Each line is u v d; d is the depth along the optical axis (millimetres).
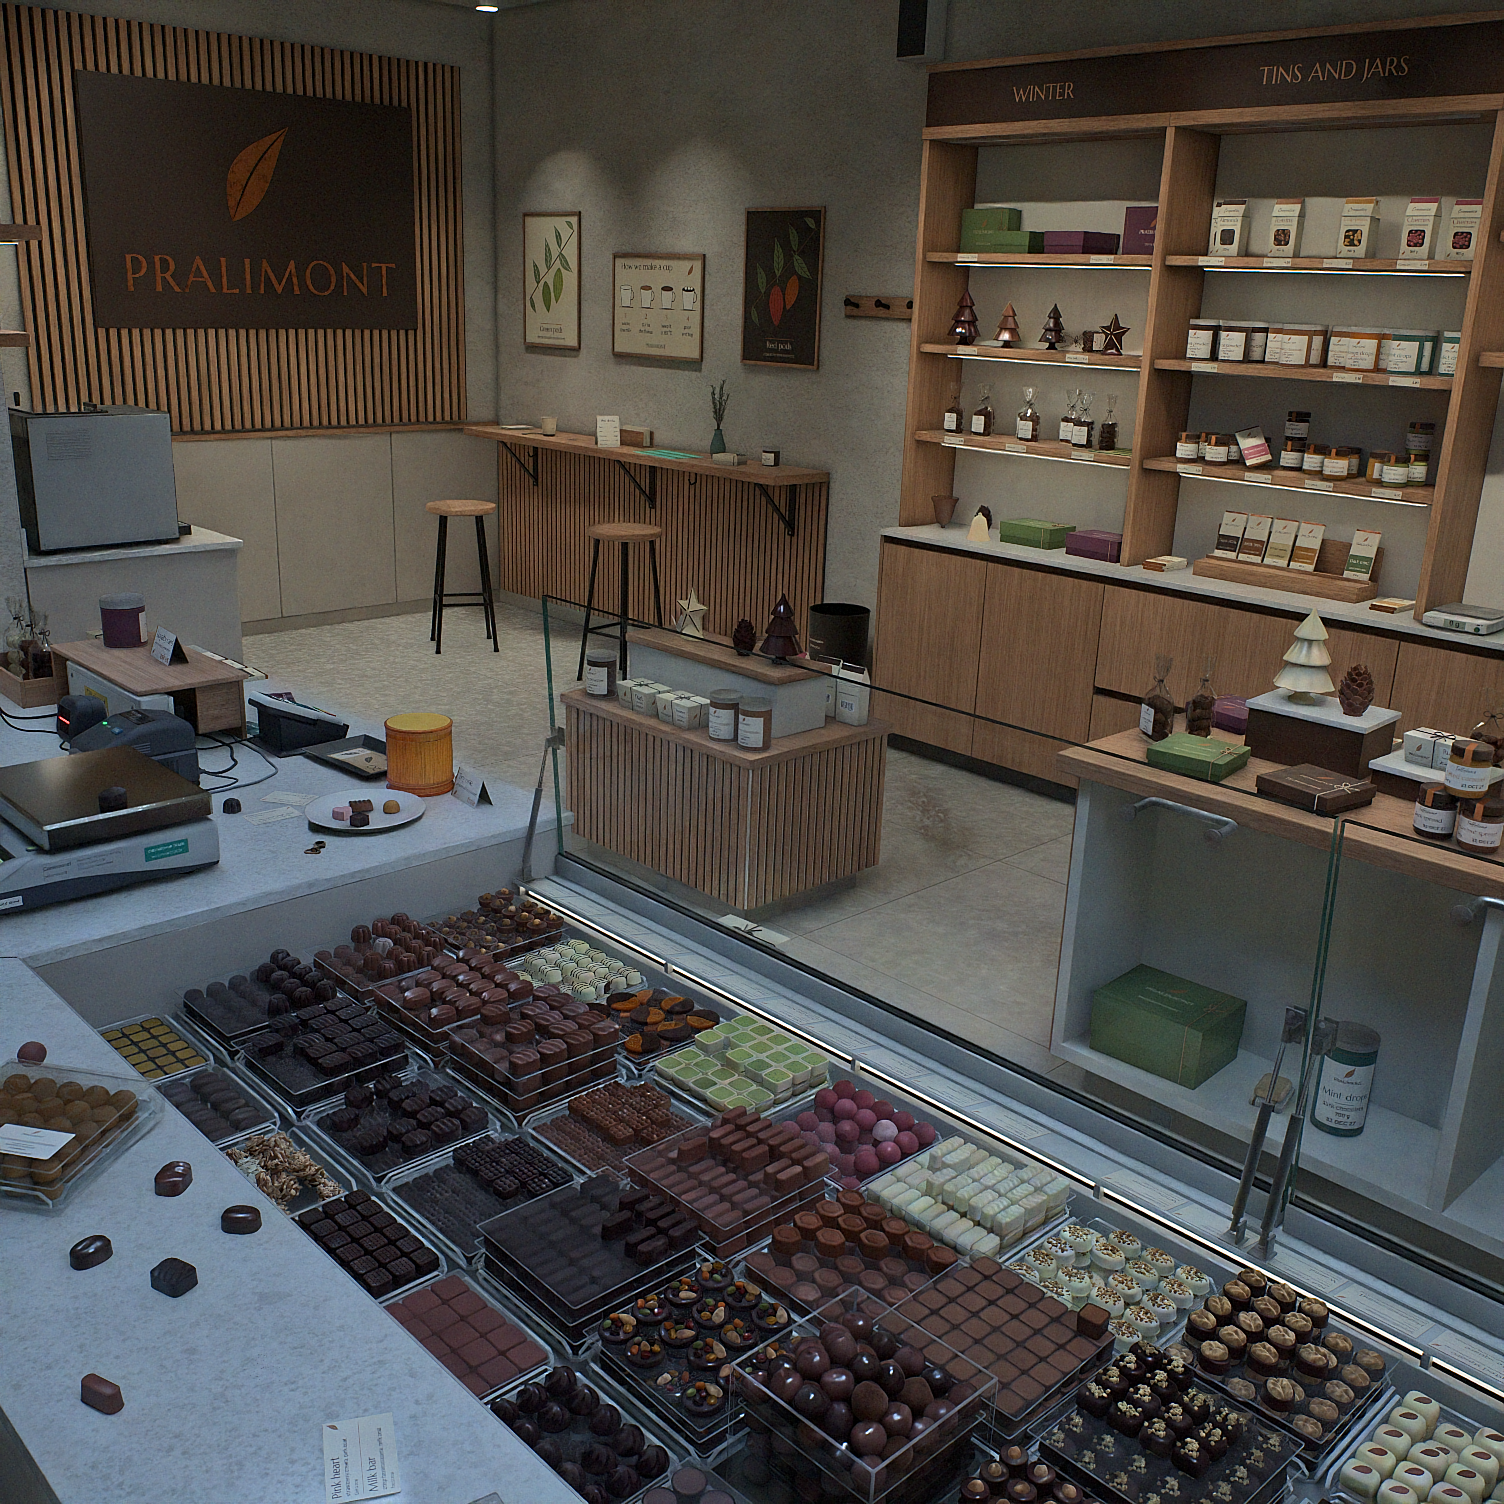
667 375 6885
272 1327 1208
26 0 5908
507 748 5640
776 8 5991
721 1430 1278
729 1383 1290
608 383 7207
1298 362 4459
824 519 6308
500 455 7953
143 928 1947
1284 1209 1554
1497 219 3962
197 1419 1107
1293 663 3068
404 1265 1465
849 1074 1859
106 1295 1238
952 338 5553
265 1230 1331
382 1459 1074
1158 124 4561
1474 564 4404
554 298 7378
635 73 6663
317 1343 1192
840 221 5957
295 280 6923
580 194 7097
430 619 7724
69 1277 1258
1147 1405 1248
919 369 5467
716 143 6378
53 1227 1323
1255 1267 1494
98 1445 1078
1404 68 4025
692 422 6820
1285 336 4465
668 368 6871
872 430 6041
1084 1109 1707
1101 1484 1195
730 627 6869
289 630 7380
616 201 6918
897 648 5631
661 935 2206
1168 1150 1631
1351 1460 1254
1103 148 5033
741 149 6278
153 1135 1471
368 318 7235
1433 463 4436
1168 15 4791
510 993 1952
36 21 5925
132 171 6311
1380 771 2906
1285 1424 1294
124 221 6339
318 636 7278
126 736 2360
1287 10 4510
